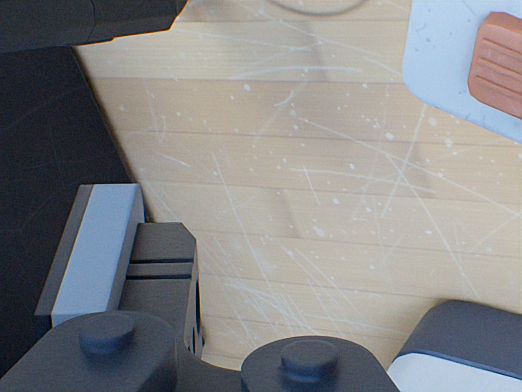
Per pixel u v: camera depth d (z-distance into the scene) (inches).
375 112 16.54
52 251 17.95
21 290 17.54
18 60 17.21
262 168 18.08
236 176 18.41
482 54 11.40
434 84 12.11
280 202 18.35
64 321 5.07
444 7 11.53
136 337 4.96
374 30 15.74
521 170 16.08
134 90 18.24
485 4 11.32
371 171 17.20
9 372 4.72
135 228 6.28
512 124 11.99
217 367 5.17
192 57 17.36
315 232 18.41
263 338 20.45
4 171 17.15
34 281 17.72
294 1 16.01
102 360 4.81
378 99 16.38
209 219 19.25
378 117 16.57
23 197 17.45
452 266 17.63
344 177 17.49
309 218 18.29
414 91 12.28
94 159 18.48
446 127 16.18
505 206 16.55
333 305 19.22
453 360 16.97
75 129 18.14
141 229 6.32
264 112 17.40
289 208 18.34
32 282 17.69
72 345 4.90
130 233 6.09
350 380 4.70
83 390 4.62
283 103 17.15
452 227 17.19
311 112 17.02
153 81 17.97
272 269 19.32
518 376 16.63
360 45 15.98
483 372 16.73
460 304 17.71
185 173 18.85
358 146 17.03
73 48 18.26
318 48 16.30
